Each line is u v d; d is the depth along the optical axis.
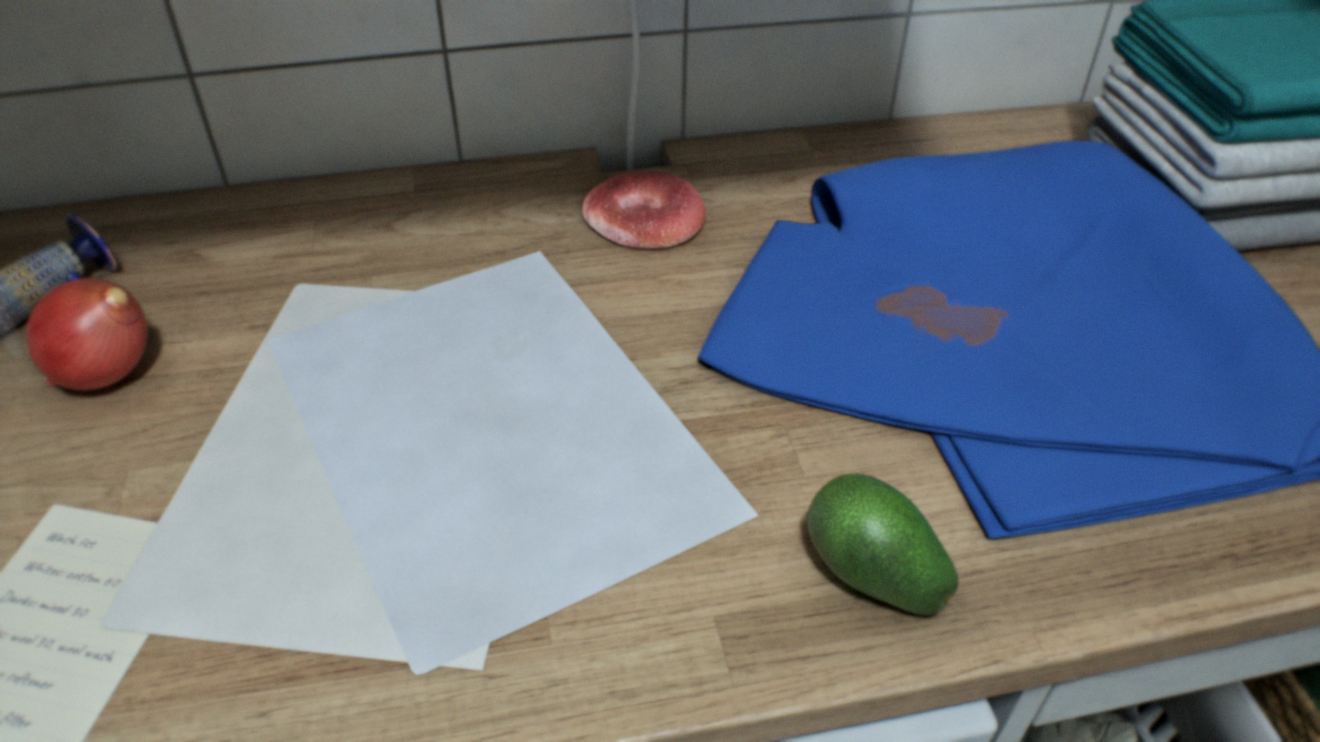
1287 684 1.125
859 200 0.735
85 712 0.474
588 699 0.483
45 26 0.709
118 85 0.750
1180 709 1.197
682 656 0.501
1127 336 0.658
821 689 0.488
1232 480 0.571
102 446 0.604
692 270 0.738
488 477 0.587
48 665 0.492
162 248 0.757
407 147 0.837
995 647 0.505
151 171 0.804
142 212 0.794
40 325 0.593
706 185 0.825
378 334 0.681
